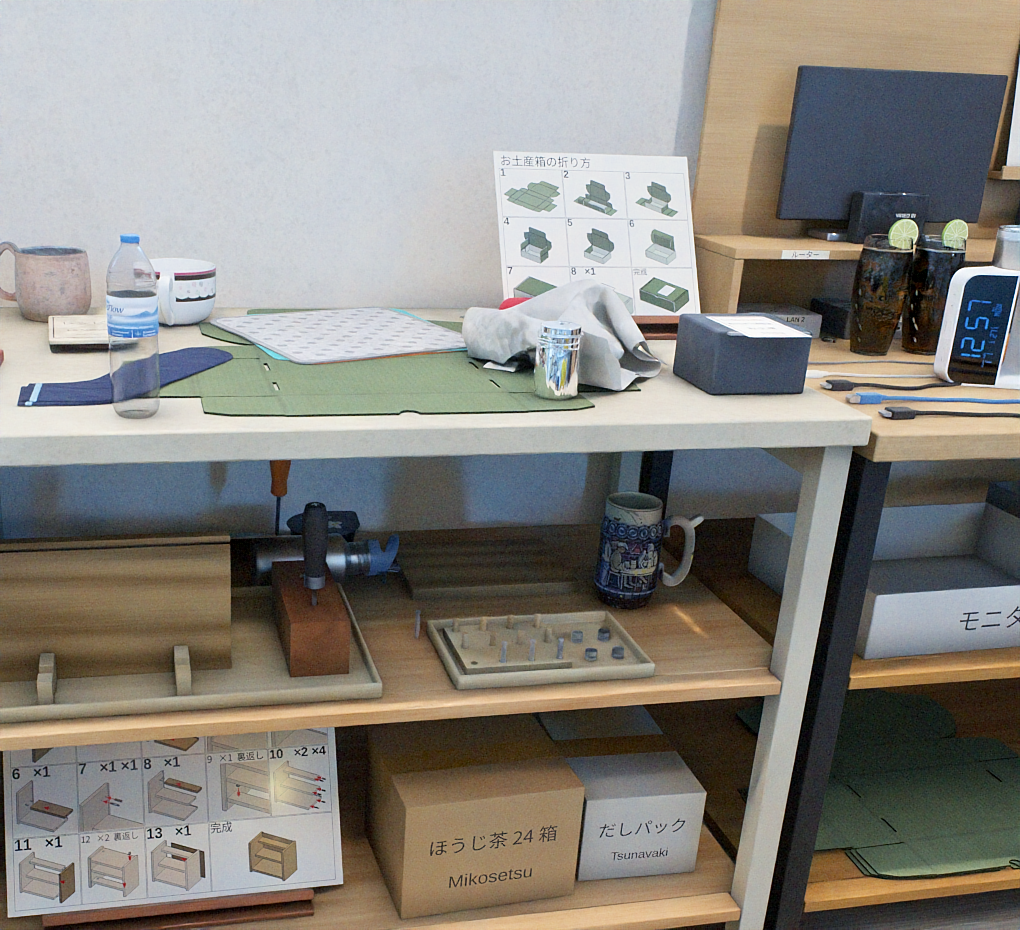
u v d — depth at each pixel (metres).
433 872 1.544
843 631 1.473
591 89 1.783
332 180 1.752
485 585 1.680
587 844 1.627
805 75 1.735
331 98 1.710
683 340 1.465
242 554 1.790
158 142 1.683
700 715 2.094
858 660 1.547
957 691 2.219
